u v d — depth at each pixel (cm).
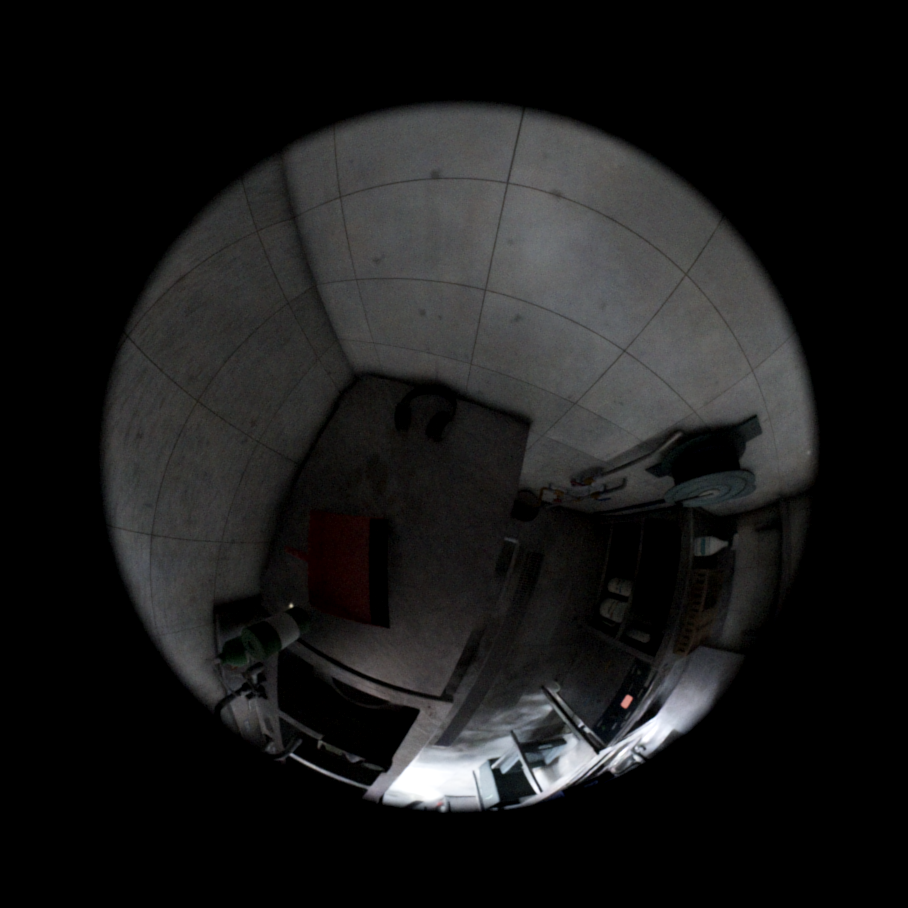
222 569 18.9
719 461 20.2
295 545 35.4
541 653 87.3
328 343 42.9
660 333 17.4
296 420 42.8
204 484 16.8
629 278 13.3
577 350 30.3
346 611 28.8
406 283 27.4
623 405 36.1
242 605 21.5
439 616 33.9
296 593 30.3
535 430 60.9
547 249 15.6
